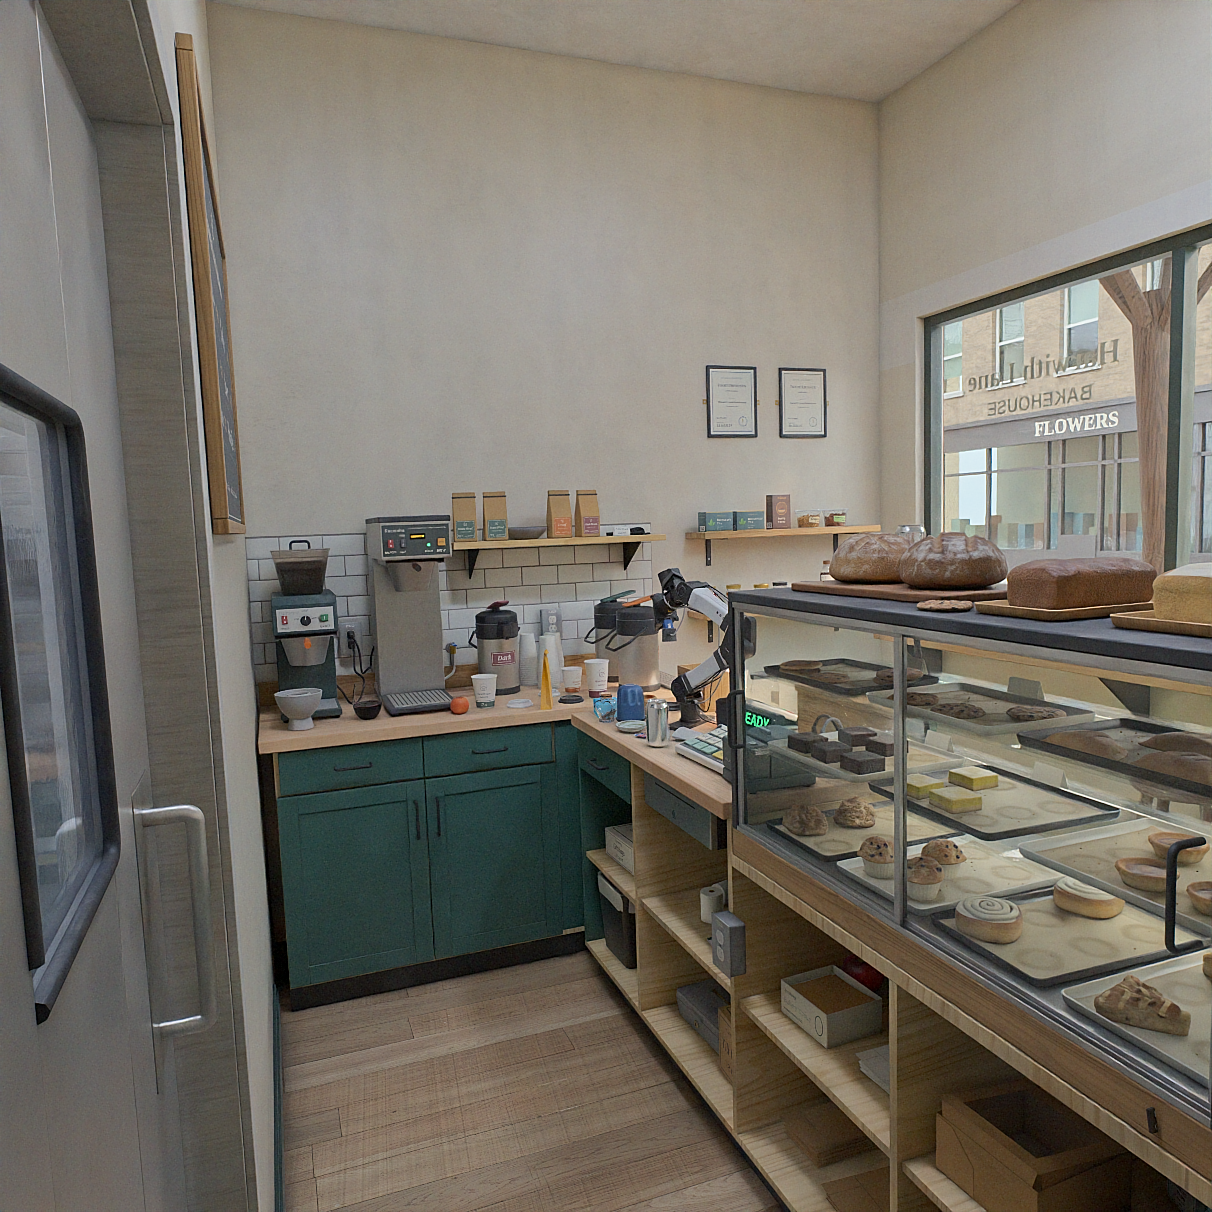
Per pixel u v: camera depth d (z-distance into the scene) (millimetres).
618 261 3683
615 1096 2438
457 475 3524
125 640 935
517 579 3642
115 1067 740
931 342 3895
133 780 923
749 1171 2139
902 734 1471
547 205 3562
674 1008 2647
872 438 4178
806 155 3942
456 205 3441
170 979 1086
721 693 2964
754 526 3851
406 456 3450
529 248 3551
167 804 1069
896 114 3937
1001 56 3377
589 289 3650
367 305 3357
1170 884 985
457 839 3022
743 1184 2098
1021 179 3328
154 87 933
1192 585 1094
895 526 4126
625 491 3774
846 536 4171
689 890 2656
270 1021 2422
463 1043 2711
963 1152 1453
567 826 3157
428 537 3037
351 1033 2787
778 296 3950
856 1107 1675
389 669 3297
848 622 1562
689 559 3902
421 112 3369
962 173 3599
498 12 3225
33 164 676
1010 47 3335
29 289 637
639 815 2585
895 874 1493
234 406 2359
